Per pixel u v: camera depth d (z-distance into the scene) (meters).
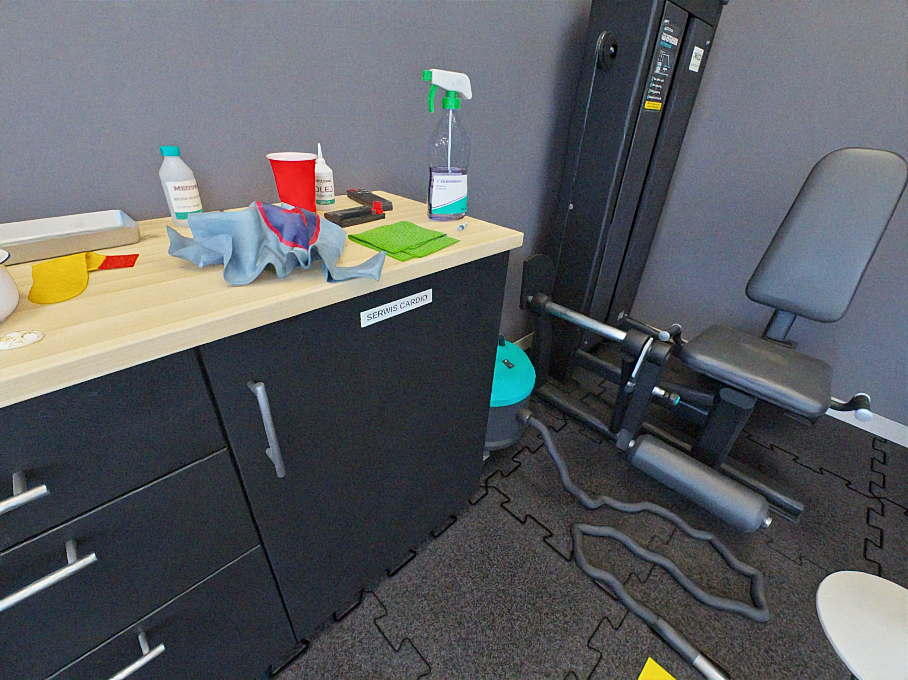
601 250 1.528
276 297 0.500
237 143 0.821
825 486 1.416
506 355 1.338
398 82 1.018
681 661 0.935
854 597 1.053
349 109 0.958
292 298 0.505
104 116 0.663
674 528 1.246
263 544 0.683
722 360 1.136
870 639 0.960
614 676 0.905
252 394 0.541
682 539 1.214
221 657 0.705
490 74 1.220
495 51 1.198
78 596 0.478
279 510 0.663
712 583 1.100
